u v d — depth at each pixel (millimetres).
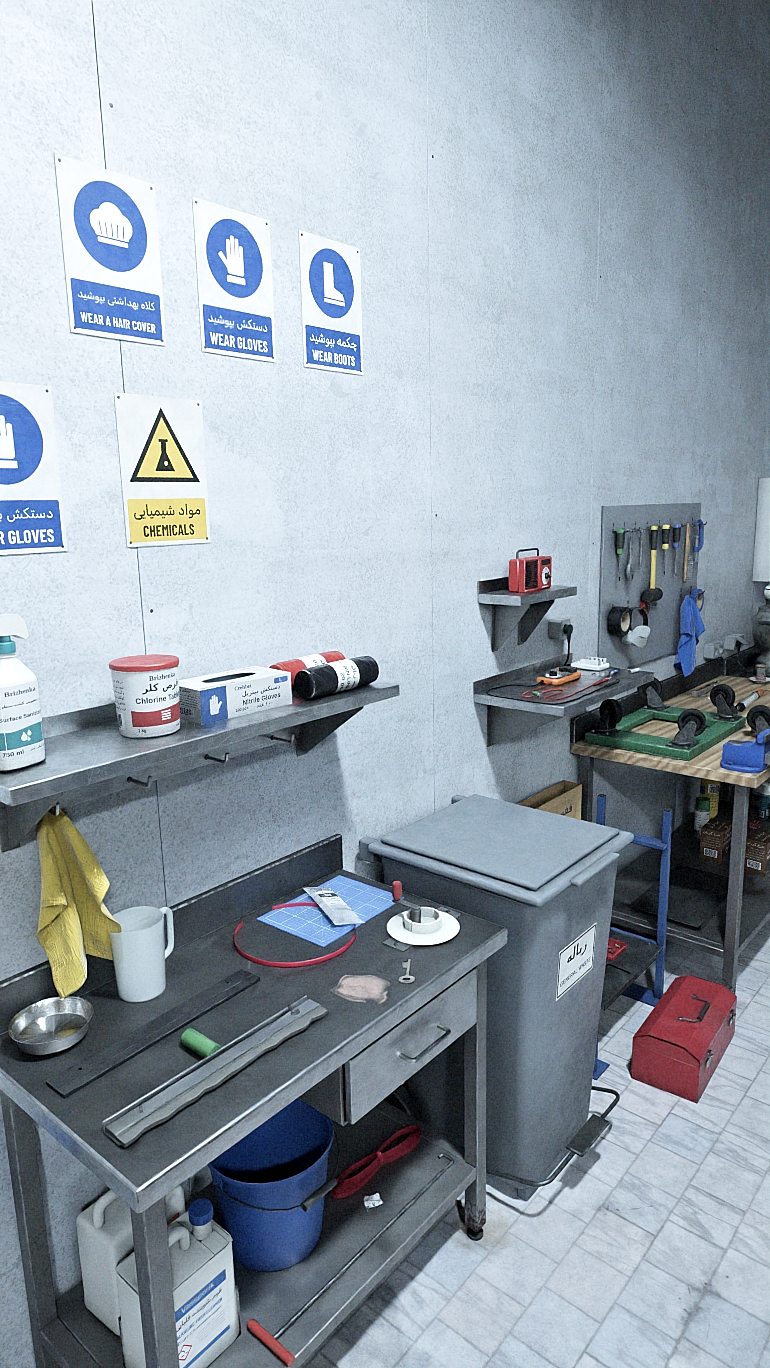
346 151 2037
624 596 3466
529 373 2760
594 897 2226
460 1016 1912
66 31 1499
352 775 2325
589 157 2885
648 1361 1822
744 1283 1997
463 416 2516
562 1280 2015
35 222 1497
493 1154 2254
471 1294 1985
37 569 1575
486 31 2386
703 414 3910
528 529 2869
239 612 1954
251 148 1827
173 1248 1606
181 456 1781
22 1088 1457
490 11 2389
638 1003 3114
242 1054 1510
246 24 1780
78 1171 1800
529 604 2858
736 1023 2983
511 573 2680
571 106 2763
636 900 3388
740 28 3714
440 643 2563
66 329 1563
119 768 1469
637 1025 2984
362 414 2187
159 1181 1260
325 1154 1798
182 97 1687
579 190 2861
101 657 1697
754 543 4668
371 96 2078
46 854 1570
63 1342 1663
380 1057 1698
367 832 2404
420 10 2173
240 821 2032
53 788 1378
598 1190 2275
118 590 1709
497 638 2774
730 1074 2721
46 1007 1644
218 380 1833
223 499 1881
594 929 2262
